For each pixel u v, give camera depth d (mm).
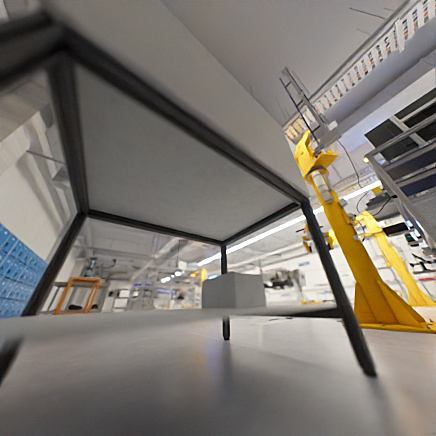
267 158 771
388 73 3174
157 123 547
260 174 733
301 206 951
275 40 2717
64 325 215
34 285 4940
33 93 3013
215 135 575
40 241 5495
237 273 740
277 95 3443
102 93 465
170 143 616
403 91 2892
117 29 442
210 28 2573
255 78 3168
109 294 18100
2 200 3383
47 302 8183
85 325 206
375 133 2018
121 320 262
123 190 852
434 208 1243
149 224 1189
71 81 414
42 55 314
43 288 742
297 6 2412
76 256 10902
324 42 2760
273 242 11931
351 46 2815
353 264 1761
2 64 241
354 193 4701
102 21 414
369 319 1530
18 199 3831
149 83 448
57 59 344
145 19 589
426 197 1122
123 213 1059
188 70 633
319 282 10172
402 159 1278
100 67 381
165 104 456
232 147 621
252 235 7469
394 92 2980
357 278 1710
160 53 544
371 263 1682
